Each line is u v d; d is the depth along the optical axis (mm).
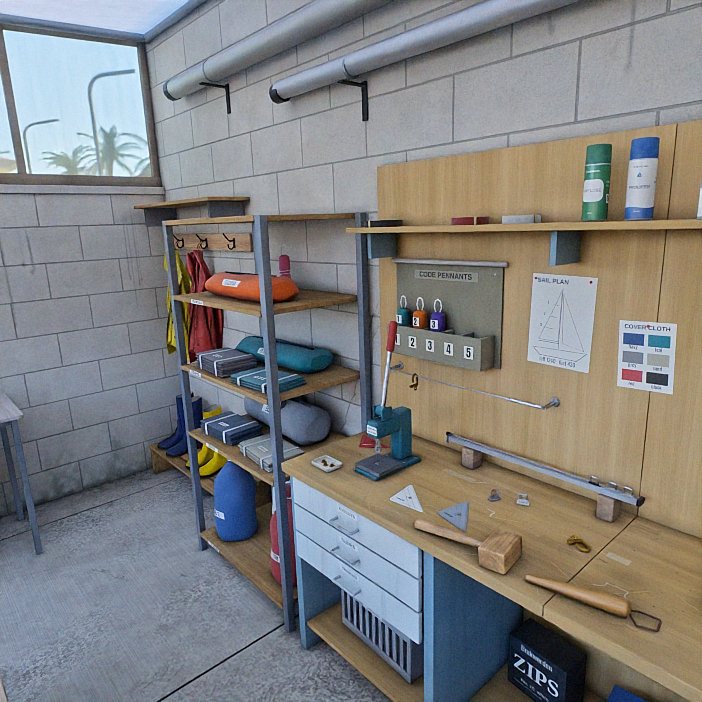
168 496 3579
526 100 1662
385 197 2154
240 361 2498
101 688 2095
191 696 2045
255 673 2140
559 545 1484
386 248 2114
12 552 3011
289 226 2718
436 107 1918
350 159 2297
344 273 2462
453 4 1792
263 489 3312
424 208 2014
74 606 2559
